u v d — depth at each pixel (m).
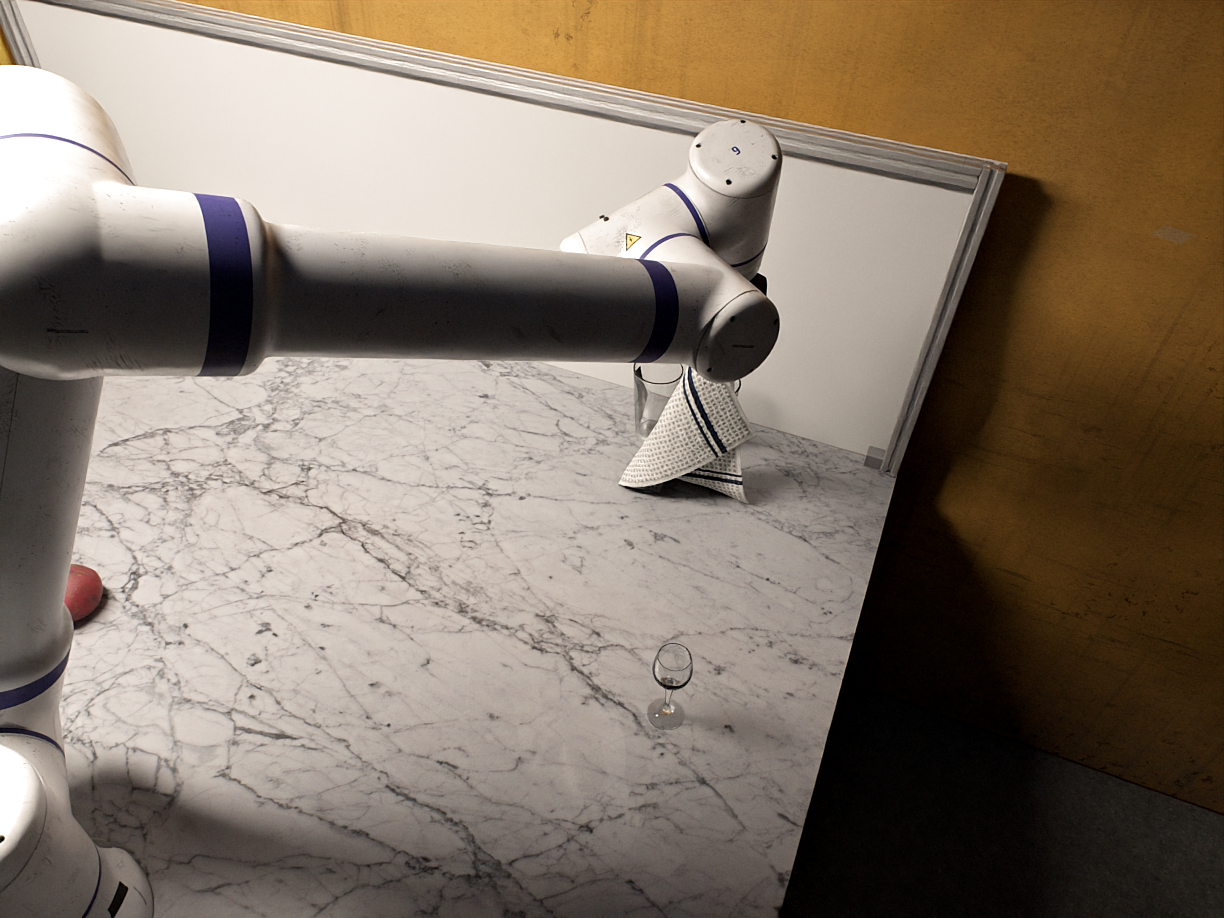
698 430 1.410
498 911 1.043
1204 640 1.656
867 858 1.820
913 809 1.898
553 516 1.496
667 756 1.191
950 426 1.582
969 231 1.278
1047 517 1.621
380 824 1.112
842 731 2.025
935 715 2.063
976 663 1.921
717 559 1.440
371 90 1.551
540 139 1.484
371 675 1.264
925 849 1.837
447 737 1.199
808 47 1.283
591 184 1.500
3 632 0.854
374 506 1.498
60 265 0.546
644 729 1.218
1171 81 1.141
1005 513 1.651
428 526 1.470
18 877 0.816
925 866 1.812
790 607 1.376
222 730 1.196
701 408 1.387
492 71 1.409
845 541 1.478
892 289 1.410
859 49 1.259
